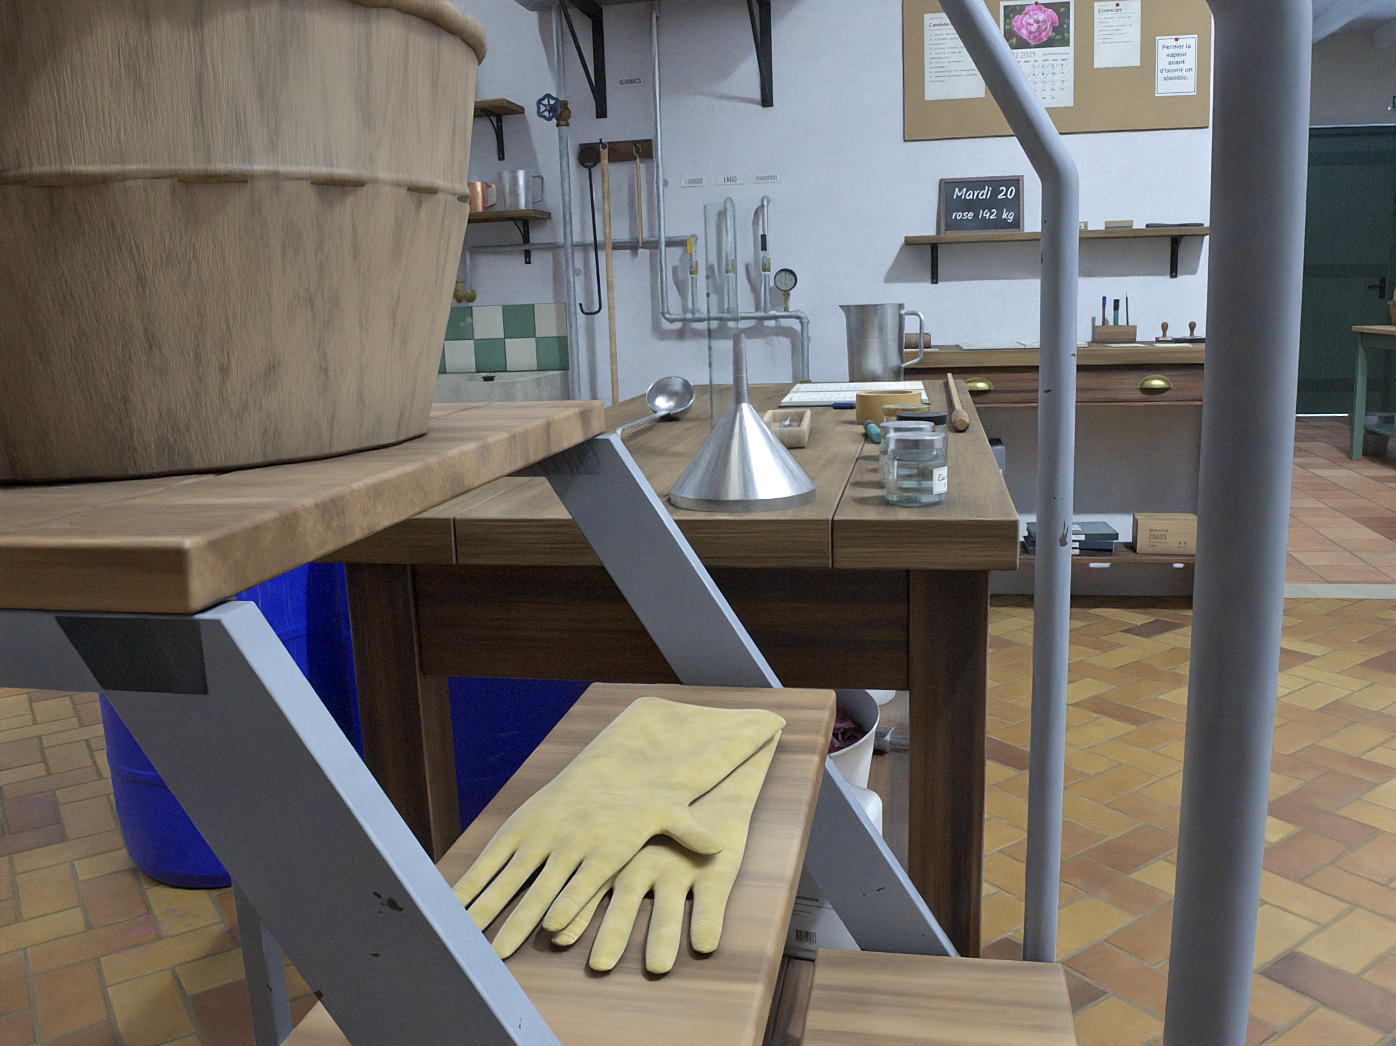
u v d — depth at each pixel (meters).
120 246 0.562
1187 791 0.390
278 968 1.189
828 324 4.080
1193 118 3.702
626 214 4.141
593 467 0.996
